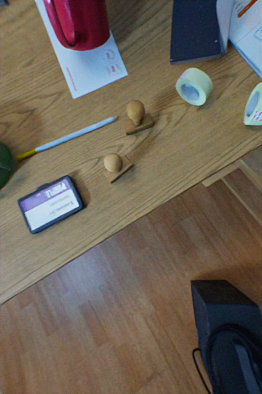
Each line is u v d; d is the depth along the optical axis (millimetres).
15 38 433
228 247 1032
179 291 1033
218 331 707
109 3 418
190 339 1004
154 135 378
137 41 404
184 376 993
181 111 378
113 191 375
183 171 365
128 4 414
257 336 715
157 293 1044
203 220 1060
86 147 391
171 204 1088
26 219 370
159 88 388
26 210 372
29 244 380
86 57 411
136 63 399
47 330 1084
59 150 396
